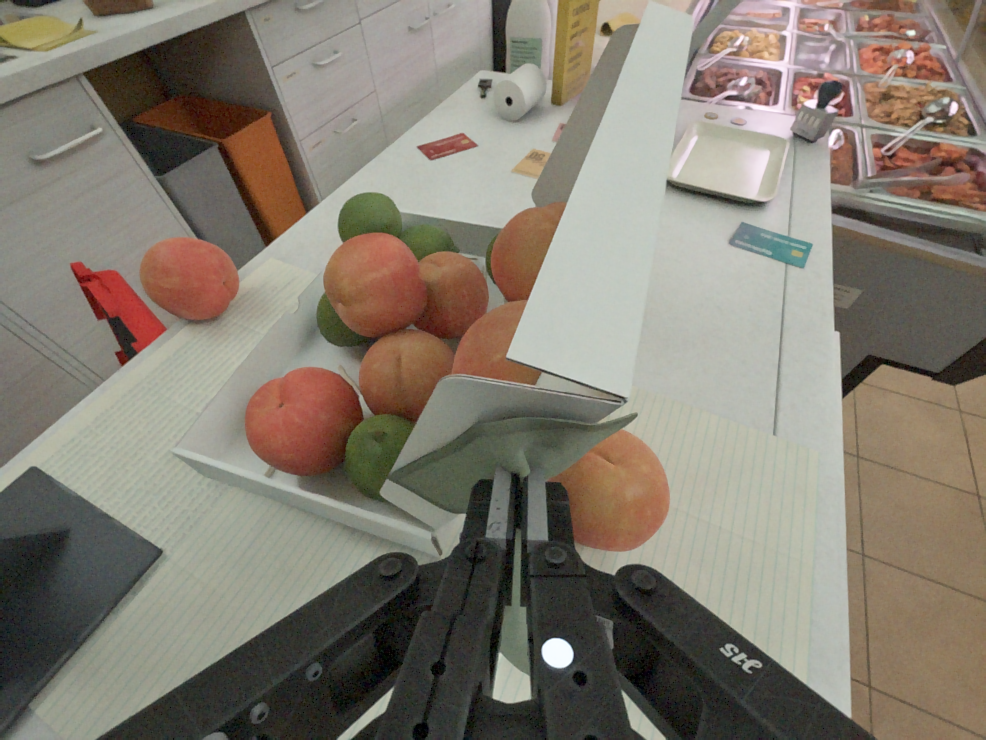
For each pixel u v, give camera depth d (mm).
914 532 1179
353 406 325
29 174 1017
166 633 287
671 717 83
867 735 63
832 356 417
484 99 790
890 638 1032
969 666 996
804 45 1455
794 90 1202
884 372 1503
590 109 350
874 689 976
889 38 1444
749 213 561
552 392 112
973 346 908
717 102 1127
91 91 1072
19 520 327
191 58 1571
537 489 123
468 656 70
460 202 589
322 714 80
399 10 1945
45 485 343
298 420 296
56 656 273
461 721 61
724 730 71
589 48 753
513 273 285
